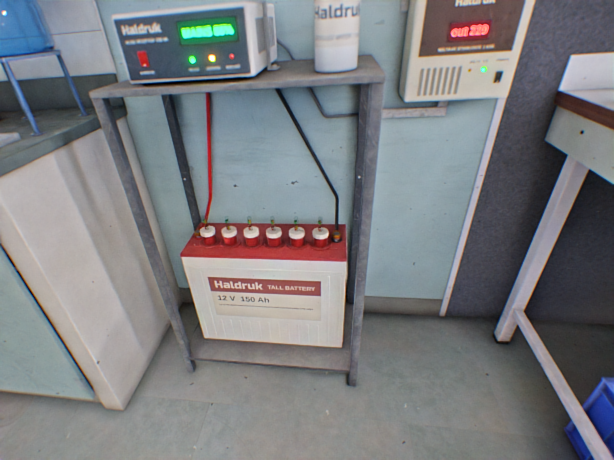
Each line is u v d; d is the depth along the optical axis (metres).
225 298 1.132
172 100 1.029
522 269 1.090
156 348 1.338
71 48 1.009
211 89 0.676
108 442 1.057
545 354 0.995
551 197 0.953
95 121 0.954
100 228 1.000
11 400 1.207
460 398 1.087
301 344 1.205
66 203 0.872
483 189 1.066
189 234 1.343
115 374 1.087
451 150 1.015
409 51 0.807
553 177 1.014
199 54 0.657
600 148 0.757
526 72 0.879
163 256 1.375
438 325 1.338
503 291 1.270
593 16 0.798
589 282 1.194
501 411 1.043
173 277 1.465
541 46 0.844
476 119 0.958
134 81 0.711
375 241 1.232
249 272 1.052
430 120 0.977
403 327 1.343
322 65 0.674
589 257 1.141
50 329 0.917
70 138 0.866
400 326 1.349
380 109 0.651
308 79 0.640
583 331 1.263
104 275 1.023
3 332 0.946
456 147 1.008
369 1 0.845
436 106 0.951
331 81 0.636
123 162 0.800
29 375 1.062
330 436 1.021
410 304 1.368
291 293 1.074
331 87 0.968
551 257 1.162
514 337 1.264
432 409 1.065
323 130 1.039
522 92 0.905
